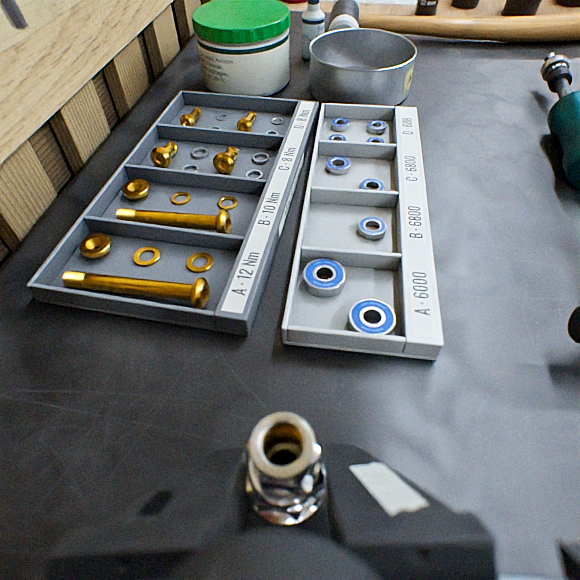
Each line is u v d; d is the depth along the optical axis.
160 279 0.262
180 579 0.077
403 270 0.246
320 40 0.419
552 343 0.231
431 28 0.487
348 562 0.080
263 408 0.210
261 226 0.273
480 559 0.094
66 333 0.241
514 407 0.208
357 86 0.376
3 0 0.192
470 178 0.328
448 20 0.483
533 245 0.280
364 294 0.252
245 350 0.231
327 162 0.333
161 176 0.320
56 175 0.351
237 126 0.365
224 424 0.205
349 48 0.442
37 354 0.232
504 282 0.260
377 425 0.203
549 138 0.363
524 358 0.225
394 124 0.360
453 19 0.483
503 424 0.203
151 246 0.279
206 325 0.237
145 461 0.195
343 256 0.260
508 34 0.481
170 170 0.315
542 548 0.170
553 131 0.349
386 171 0.331
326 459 0.161
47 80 0.254
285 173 0.309
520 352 0.228
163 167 0.336
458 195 0.315
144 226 0.276
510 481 0.186
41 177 0.309
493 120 0.383
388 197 0.295
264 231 0.269
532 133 0.368
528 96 0.412
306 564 0.074
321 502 0.182
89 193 0.324
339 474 0.147
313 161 0.319
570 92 0.365
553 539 0.172
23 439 0.202
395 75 0.375
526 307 0.247
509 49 0.484
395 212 0.299
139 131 0.382
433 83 0.432
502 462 0.191
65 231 0.297
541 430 0.200
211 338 0.237
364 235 0.281
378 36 0.428
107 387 0.219
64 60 0.266
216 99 0.395
